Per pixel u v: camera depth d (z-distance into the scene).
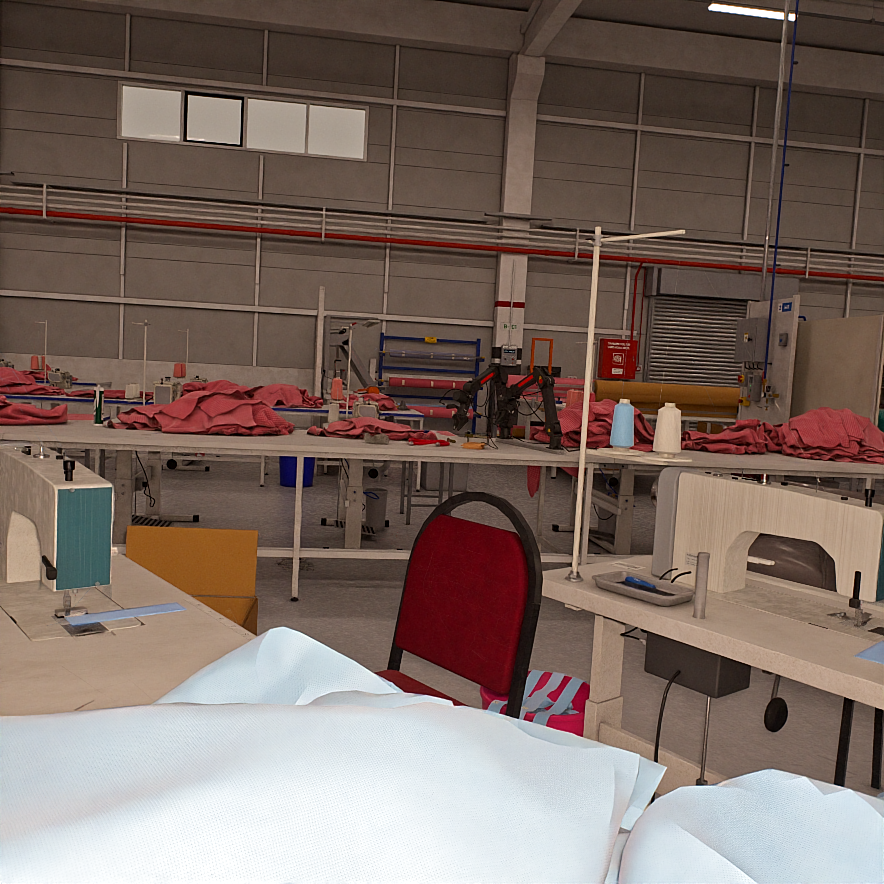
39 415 4.626
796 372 7.010
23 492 1.580
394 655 2.170
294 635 0.765
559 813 0.494
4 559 1.705
